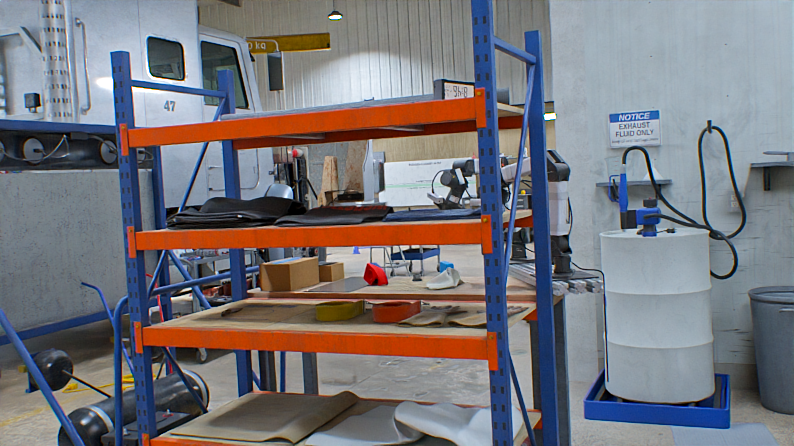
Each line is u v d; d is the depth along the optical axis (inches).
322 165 463.86
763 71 172.05
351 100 639.64
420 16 611.80
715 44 175.47
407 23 615.64
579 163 189.06
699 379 160.10
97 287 141.37
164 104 269.03
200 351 232.74
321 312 100.22
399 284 124.72
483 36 81.87
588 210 188.98
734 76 174.39
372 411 110.54
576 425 159.60
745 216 173.27
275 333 94.54
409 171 621.81
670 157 180.83
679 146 179.90
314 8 647.68
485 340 84.14
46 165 135.03
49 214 136.28
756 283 175.50
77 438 114.54
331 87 646.17
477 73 82.39
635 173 184.12
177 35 276.45
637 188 184.18
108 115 244.75
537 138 103.38
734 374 178.64
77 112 233.27
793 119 170.39
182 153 277.03
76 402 198.30
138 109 257.19
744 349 177.41
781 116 171.26
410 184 622.23
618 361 164.92
